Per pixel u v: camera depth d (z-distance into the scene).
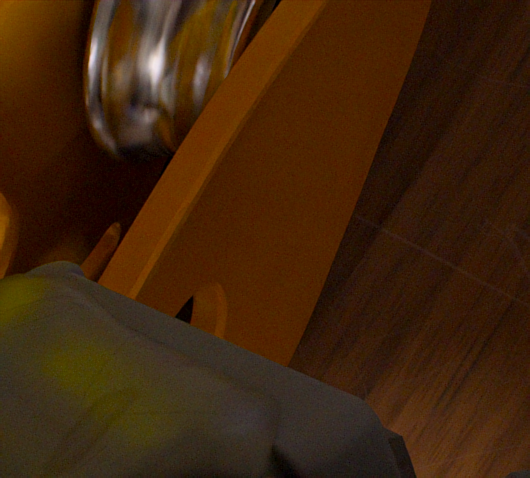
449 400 0.126
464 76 0.128
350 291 0.127
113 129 0.098
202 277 0.084
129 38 0.091
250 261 0.093
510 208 0.127
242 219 0.087
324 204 0.109
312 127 0.094
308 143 0.095
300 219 0.103
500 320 0.127
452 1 0.128
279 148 0.088
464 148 0.128
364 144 0.114
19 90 0.090
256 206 0.089
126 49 0.092
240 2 0.086
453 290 0.127
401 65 0.115
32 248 0.104
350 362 0.126
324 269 0.121
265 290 0.102
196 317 0.095
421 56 0.128
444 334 0.127
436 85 0.128
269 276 0.101
